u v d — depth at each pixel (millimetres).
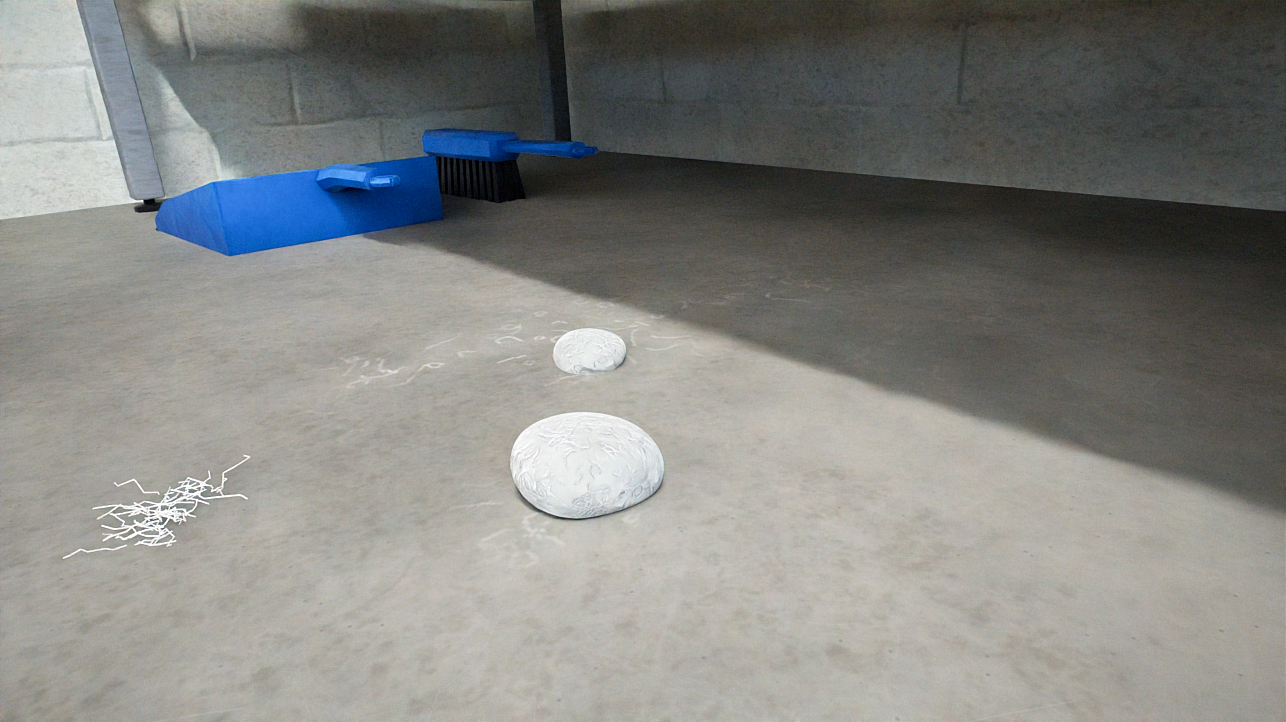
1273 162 643
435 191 772
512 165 866
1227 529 239
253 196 668
